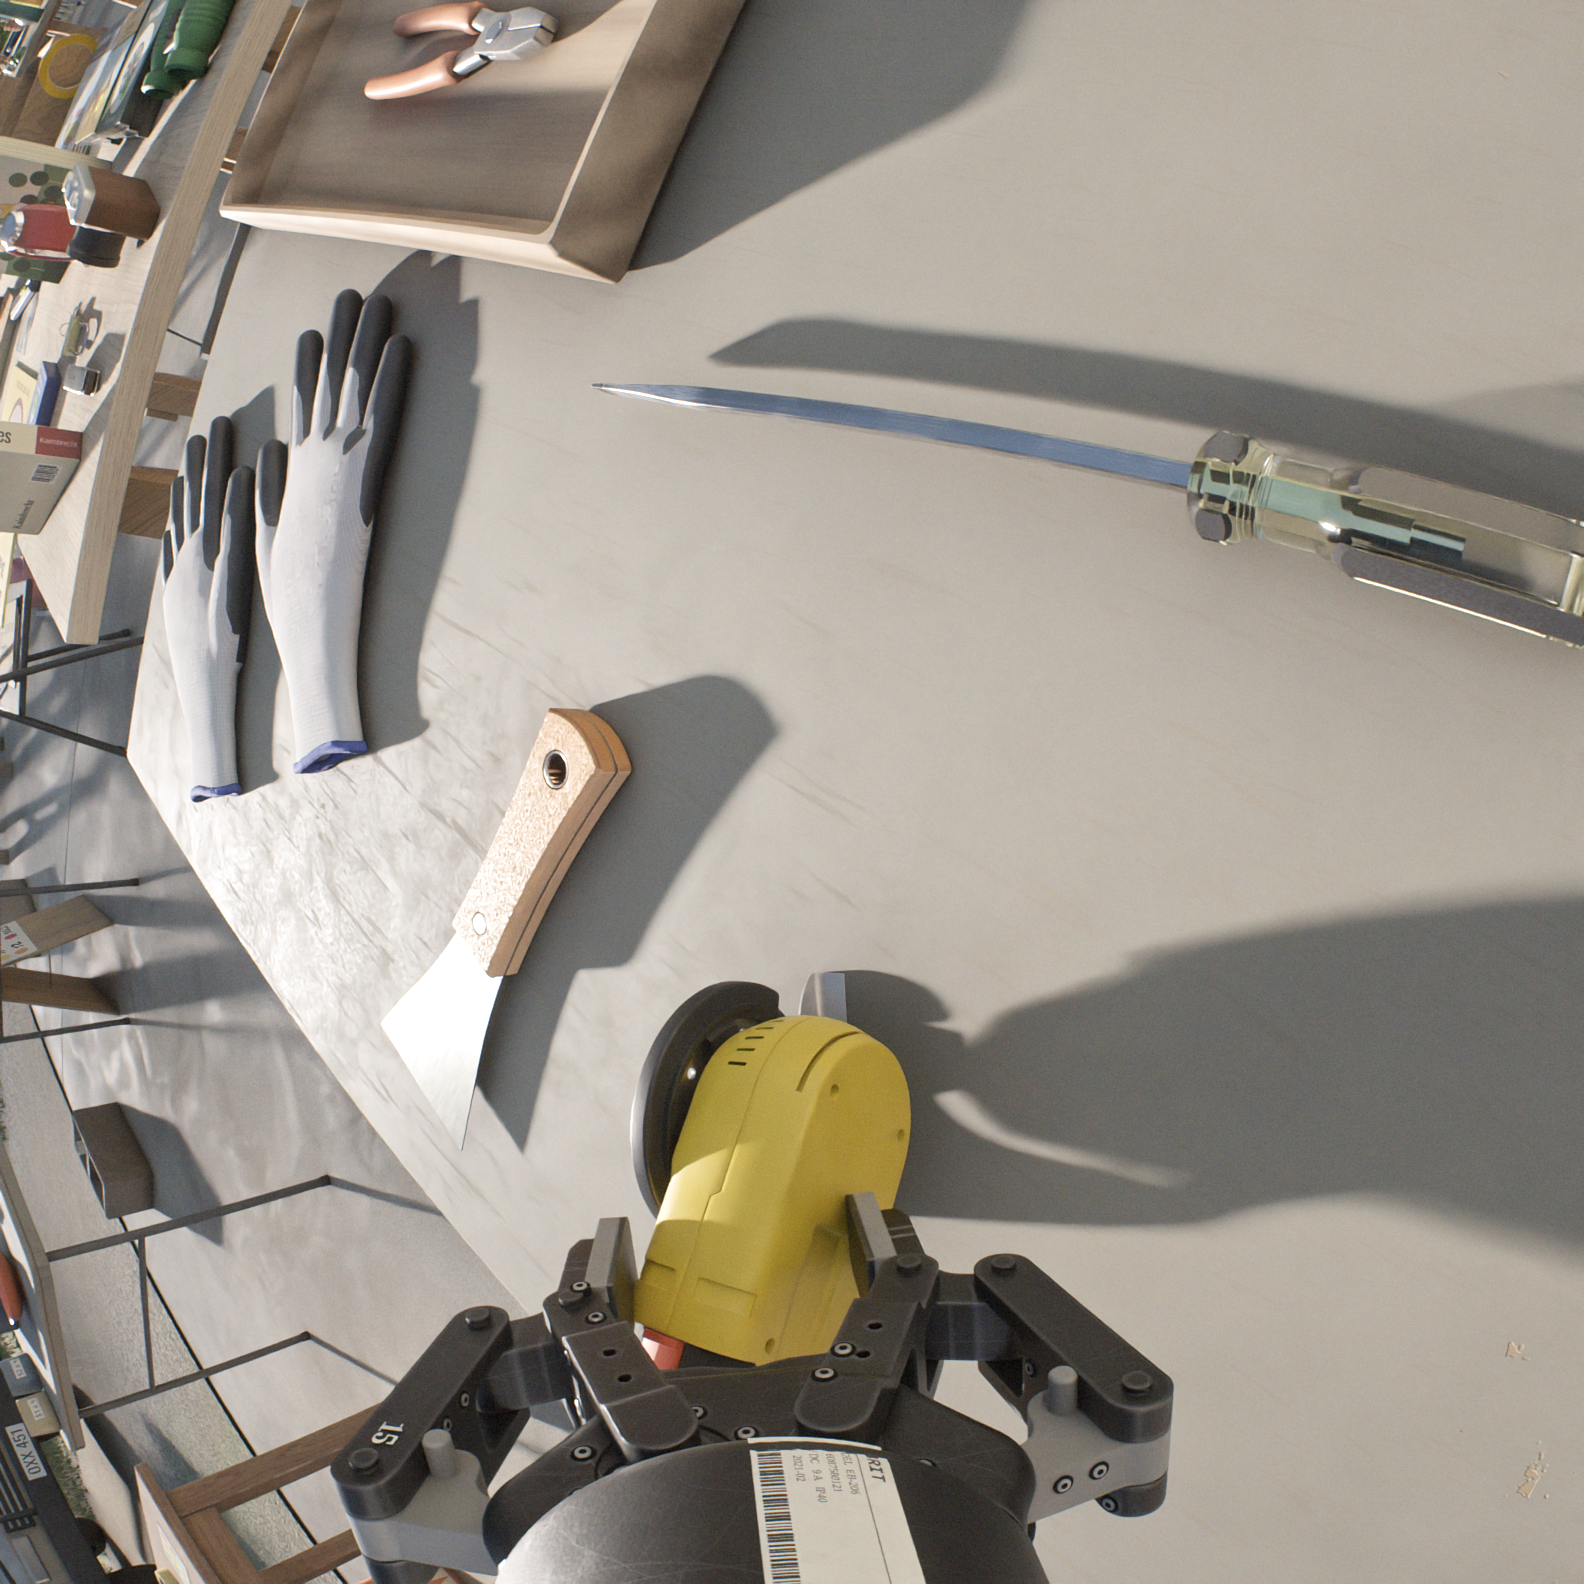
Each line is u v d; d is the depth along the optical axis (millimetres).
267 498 474
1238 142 216
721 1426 140
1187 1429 236
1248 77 212
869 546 286
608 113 292
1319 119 203
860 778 290
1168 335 232
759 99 303
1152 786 242
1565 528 164
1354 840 214
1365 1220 212
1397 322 200
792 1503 90
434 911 416
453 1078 399
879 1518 90
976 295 262
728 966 321
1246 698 228
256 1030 2190
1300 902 222
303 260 496
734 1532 86
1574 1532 170
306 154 496
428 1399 145
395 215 370
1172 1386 137
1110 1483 133
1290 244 212
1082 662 251
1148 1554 240
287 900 501
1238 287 221
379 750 437
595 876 355
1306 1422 217
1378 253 200
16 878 3942
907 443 277
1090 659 250
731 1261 207
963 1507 98
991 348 261
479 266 392
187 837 589
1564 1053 185
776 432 303
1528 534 167
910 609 279
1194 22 218
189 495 546
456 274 402
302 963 494
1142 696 243
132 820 2701
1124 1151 248
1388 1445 204
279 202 507
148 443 2641
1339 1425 212
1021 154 251
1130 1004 247
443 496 405
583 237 311
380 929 443
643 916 342
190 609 526
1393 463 204
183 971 2479
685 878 330
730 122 311
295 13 785
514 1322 181
